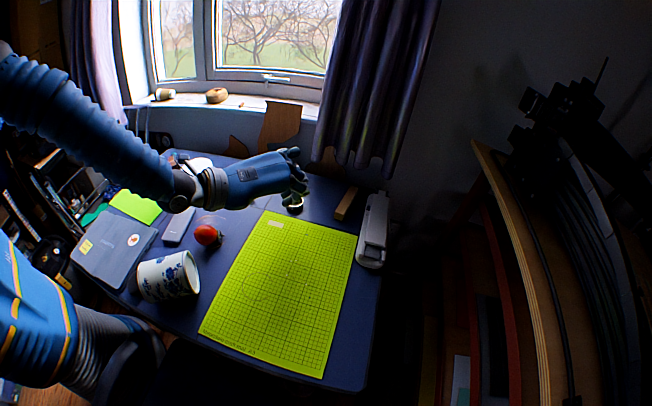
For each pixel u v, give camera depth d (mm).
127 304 434
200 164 755
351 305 563
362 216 764
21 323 161
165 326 434
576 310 263
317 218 727
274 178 468
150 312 441
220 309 492
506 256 530
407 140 819
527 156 421
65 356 304
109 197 868
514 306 433
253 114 811
